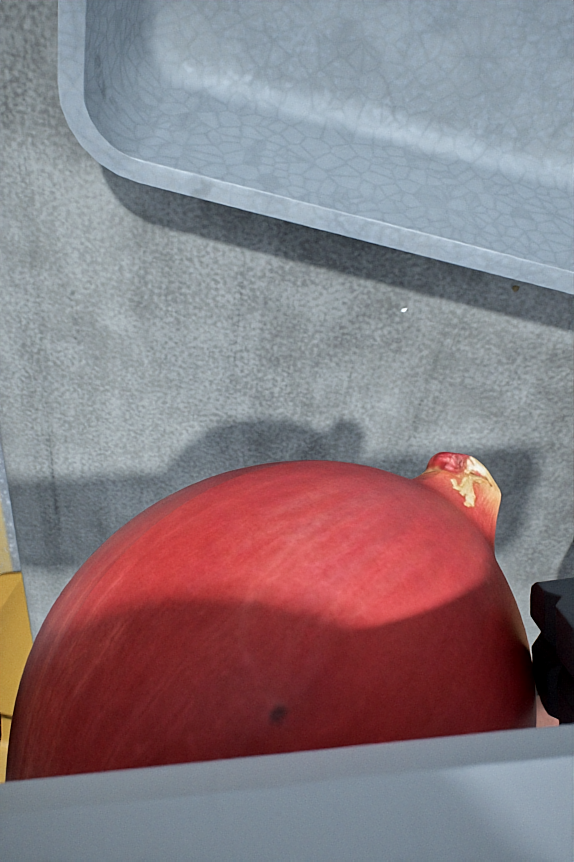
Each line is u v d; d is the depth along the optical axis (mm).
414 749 65
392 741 93
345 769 62
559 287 192
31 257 257
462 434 281
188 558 103
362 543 105
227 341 268
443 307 248
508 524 307
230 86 206
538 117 203
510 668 108
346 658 95
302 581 99
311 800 59
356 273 245
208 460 307
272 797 60
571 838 53
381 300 250
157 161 186
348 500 112
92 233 248
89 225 246
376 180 197
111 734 94
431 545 111
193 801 60
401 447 289
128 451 310
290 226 237
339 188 192
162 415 295
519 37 192
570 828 54
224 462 306
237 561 101
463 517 129
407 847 54
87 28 168
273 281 250
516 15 189
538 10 187
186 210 238
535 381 262
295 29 197
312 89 206
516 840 54
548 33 190
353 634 96
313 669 93
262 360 272
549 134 205
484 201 200
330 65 202
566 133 205
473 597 109
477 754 63
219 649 94
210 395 285
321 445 294
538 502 298
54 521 344
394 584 102
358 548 104
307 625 96
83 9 165
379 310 252
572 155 208
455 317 250
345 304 252
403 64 199
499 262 190
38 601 387
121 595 102
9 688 1575
